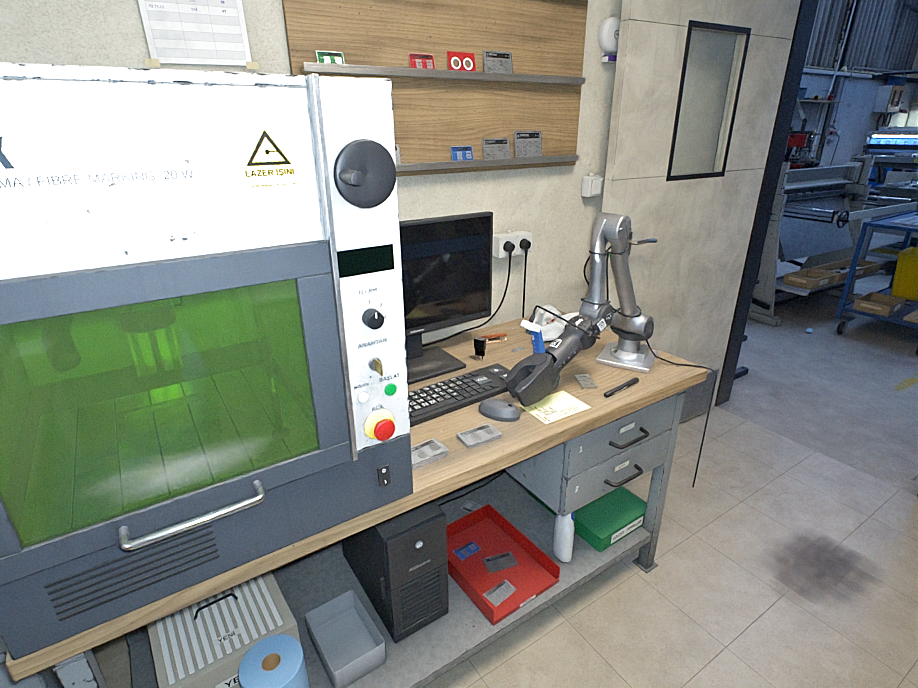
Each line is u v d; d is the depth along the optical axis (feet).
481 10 4.882
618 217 4.107
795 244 13.090
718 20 6.109
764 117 7.143
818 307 14.162
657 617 5.332
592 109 6.089
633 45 5.603
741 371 10.279
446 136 5.104
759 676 4.758
